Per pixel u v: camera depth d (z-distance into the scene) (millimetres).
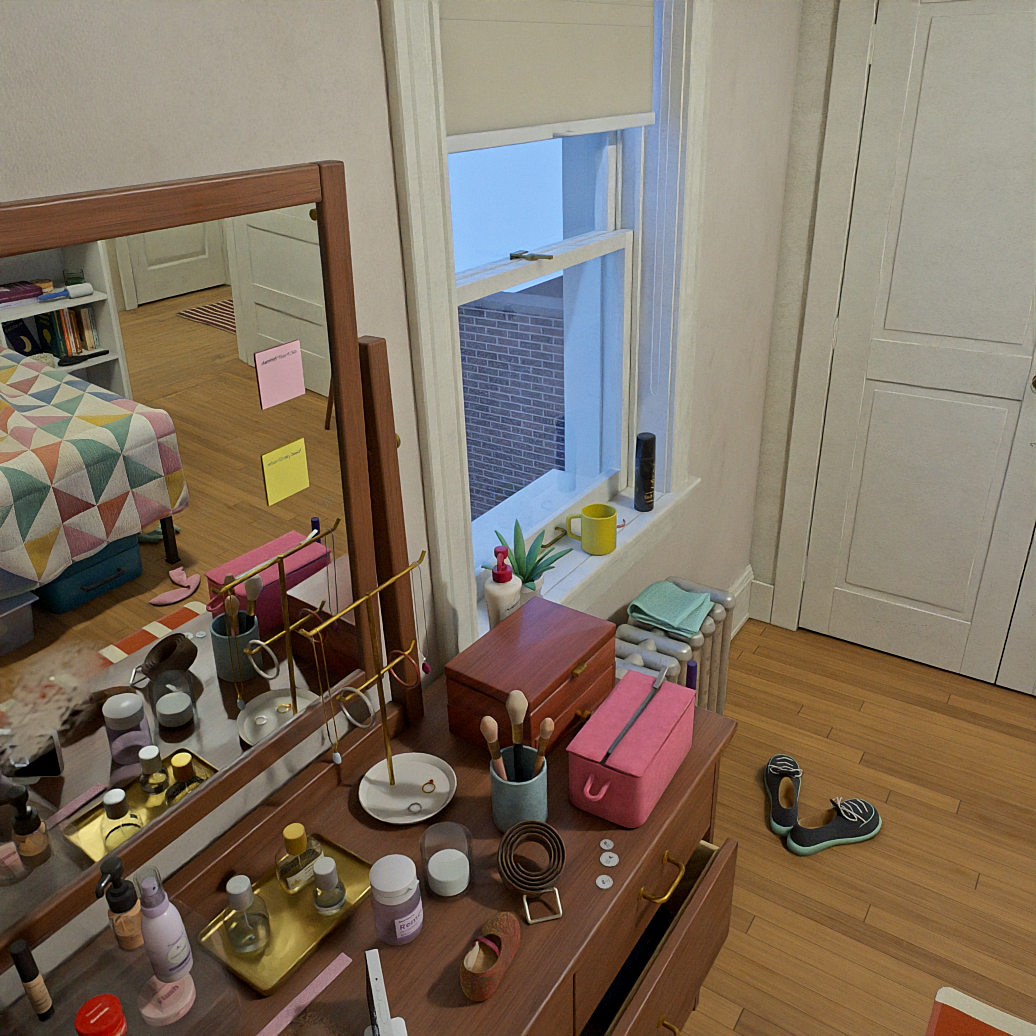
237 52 986
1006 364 2388
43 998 857
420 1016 972
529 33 1499
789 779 2324
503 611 1471
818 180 2472
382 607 1320
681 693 1299
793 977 1908
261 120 1032
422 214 1274
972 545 2629
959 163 2271
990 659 2732
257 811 1192
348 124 1142
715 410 2472
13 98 808
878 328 2543
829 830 2200
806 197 2507
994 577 2627
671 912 1574
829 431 2738
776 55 2259
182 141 955
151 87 913
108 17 861
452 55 1356
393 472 1222
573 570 1967
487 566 1741
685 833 1358
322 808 1254
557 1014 1074
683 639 2026
